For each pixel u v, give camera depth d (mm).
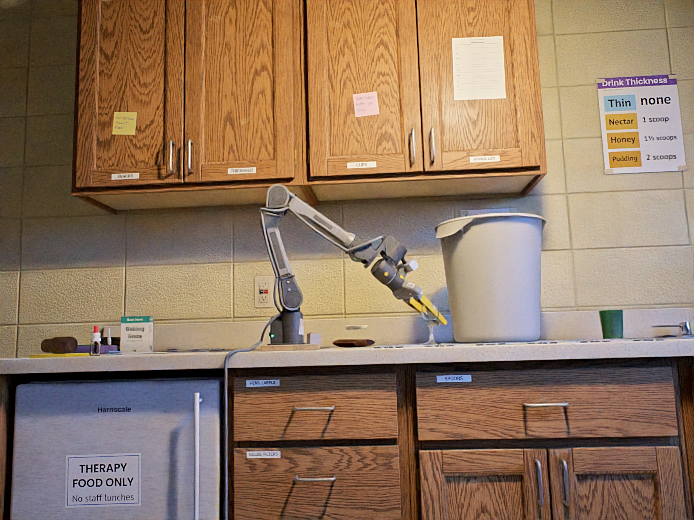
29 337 2197
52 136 2297
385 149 1868
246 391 1506
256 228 2192
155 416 1533
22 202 2269
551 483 1427
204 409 1526
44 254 2235
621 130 2142
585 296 2078
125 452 1526
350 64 1914
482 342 1662
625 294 2069
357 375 1492
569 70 2190
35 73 2337
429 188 2042
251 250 2182
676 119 2133
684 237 2081
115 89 1959
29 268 2232
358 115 1889
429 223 2150
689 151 2120
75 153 1952
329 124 1892
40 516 1519
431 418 1466
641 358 1471
